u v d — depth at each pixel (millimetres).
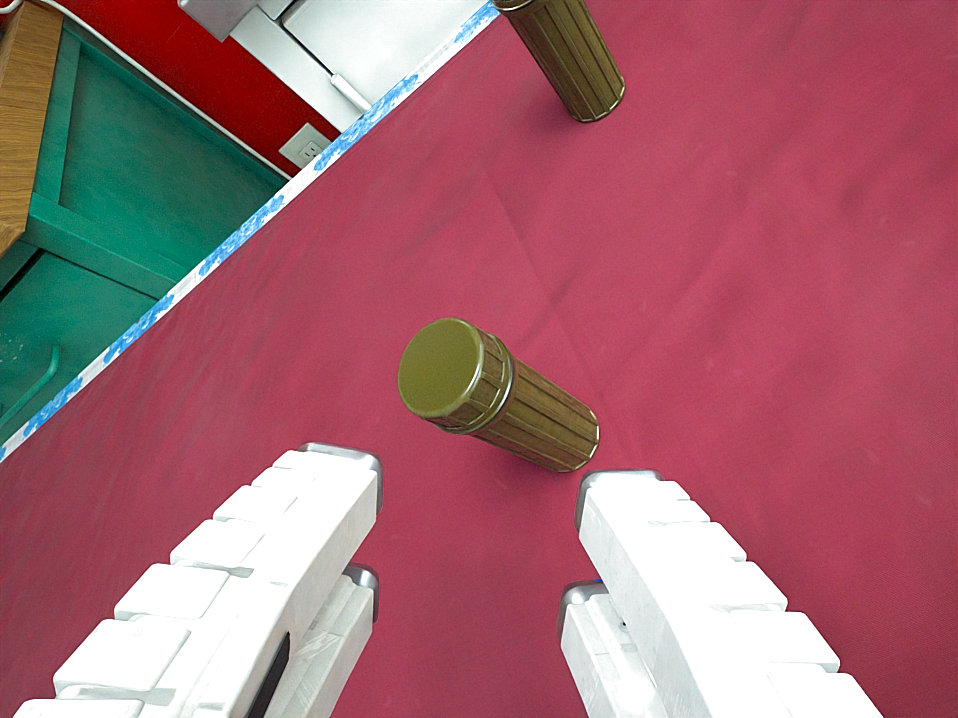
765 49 236
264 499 107
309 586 95
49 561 413
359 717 234
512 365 166
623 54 277
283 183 979
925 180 187
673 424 205
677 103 251
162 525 352
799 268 200
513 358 171
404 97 367
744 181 222
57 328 617
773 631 87
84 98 694
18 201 512
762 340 198
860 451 173
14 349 620
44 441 485
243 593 86
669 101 253
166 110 831
